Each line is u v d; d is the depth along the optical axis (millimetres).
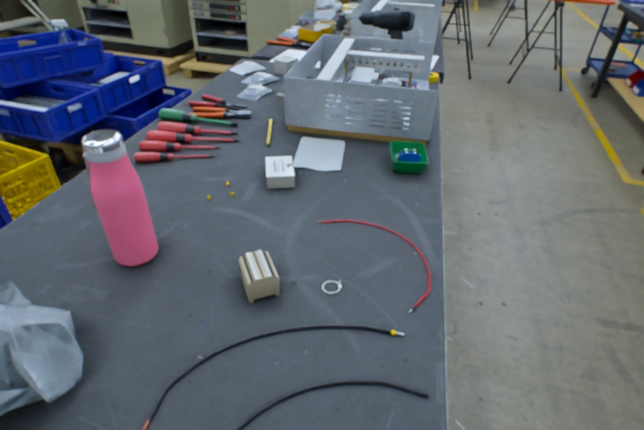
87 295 635
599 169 2794
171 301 630
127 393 508
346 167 984
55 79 2332
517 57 5092
